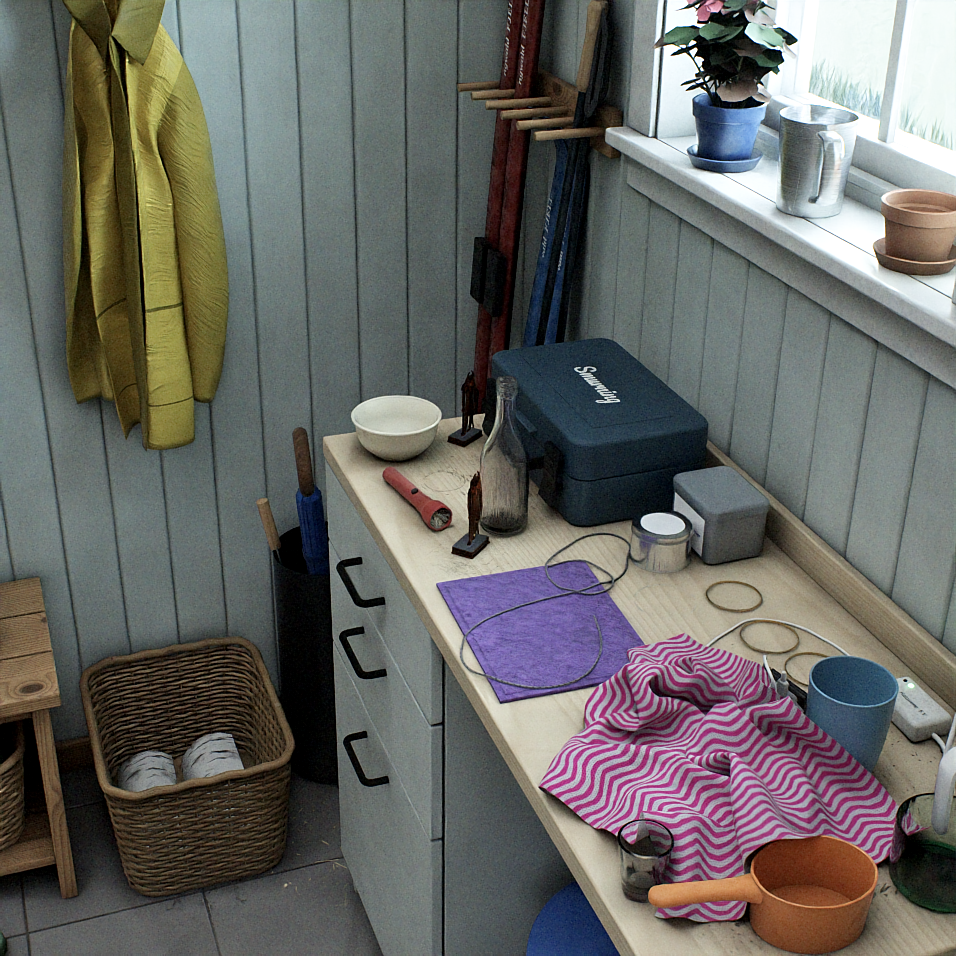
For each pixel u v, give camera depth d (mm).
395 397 2089
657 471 1868
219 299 2370
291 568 2731
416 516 1893
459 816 1854
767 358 1817
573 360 2048
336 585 2177
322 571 2551
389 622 1890
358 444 2081
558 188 2330
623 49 2070
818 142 1638
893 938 1239
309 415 2645
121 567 2652
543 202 2443
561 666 1585
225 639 2760
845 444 1678
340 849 2612
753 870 1228
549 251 2362
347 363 2625
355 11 2345
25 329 2388
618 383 1978
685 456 1874
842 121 1698
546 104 2296
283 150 2406
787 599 1722
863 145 1760
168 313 2360
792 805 1343
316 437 2671
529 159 2474
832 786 1397
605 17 2037
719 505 1764
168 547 2666
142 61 2174
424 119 2469
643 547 1767
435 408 2057
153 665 2729
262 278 2494
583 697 1542
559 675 1570
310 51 2349
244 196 2418
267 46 2321
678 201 1955
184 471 2607
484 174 2553
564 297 2269
